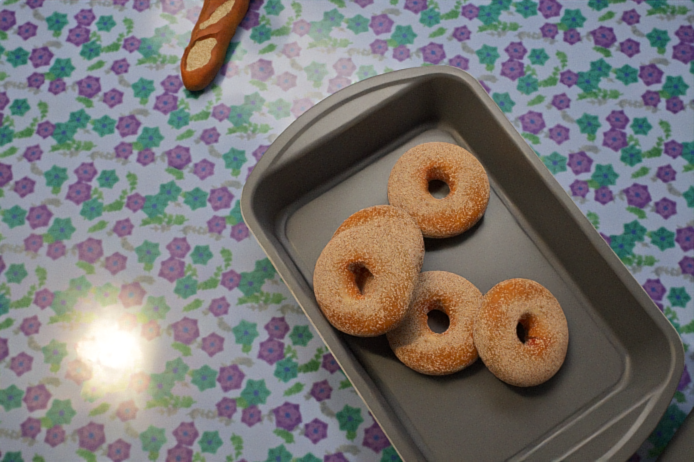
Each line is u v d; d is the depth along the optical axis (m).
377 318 0.726
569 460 0.694
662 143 0.848
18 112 0.869
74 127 0.863
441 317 0.797
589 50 0.880
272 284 0.811
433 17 0.895
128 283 0.813
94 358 0.792
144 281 0.814
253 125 0.861
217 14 0.872
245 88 0.873
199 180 0.844
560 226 0.779
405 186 0.803
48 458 0.766
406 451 0.696
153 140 0.858
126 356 0.792
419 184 0.803
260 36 0.891
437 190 0.835
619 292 0.750
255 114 0.864
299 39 0.889
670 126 0.853
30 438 0.771
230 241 0.824
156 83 0.877
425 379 0.780
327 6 0.901
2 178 0.848
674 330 0.722
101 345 0.796
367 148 0.836
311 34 0.891
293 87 0.873
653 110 0.859
